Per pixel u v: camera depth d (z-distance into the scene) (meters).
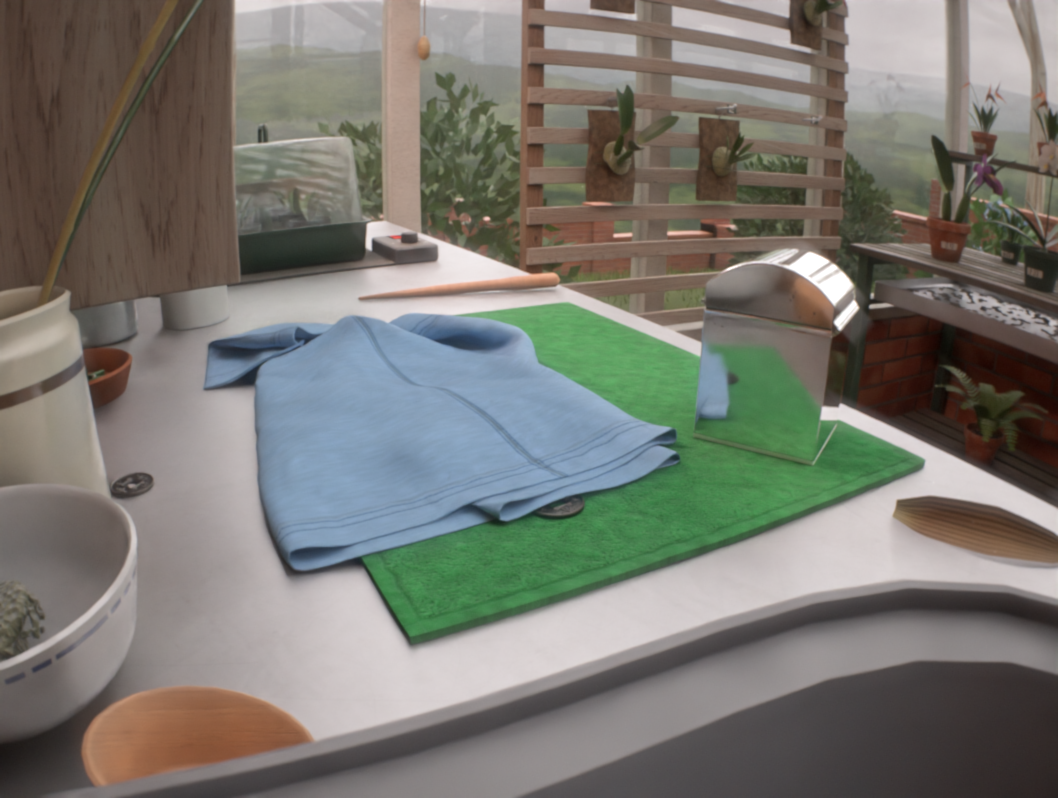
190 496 0.371
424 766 0.088
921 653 0.108
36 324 0.263
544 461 0.397
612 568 0.312
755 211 1.777
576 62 1.432
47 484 0.258
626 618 0.286
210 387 0.523
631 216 1.621
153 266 0.363
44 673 0.170
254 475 0.396
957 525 0.330
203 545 0.327
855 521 0.352
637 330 0.657
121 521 0.240
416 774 0.087
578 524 0.345
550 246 1.568
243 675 0.246
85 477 0.299
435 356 0.543
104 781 0.152
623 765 0.093
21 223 0.318
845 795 0.111
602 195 1.548
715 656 0.108
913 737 0.109
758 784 0.105
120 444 0.430
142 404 0.496
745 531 0.338
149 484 0.376
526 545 0.329
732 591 0.301
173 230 0.362
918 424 2.313
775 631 0.112
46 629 0.242
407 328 0.569
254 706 0.192
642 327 0.683
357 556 0.316
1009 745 0.103
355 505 0.353
